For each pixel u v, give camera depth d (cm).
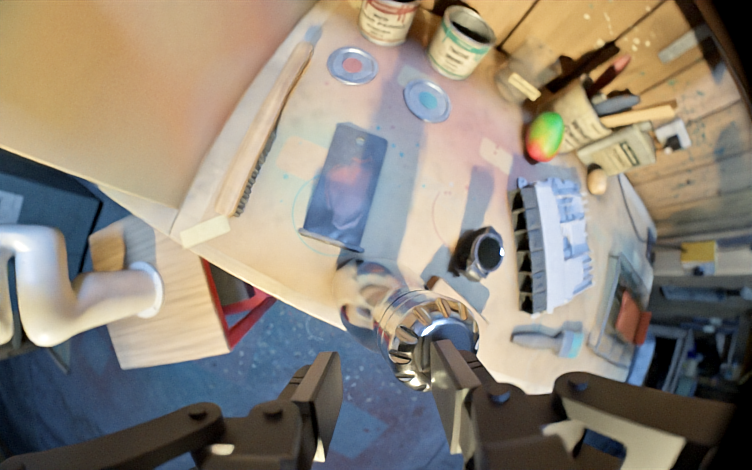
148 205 32.2
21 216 59.5
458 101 34.1
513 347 30.7
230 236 31.9
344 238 31.5
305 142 33.0
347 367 112.9
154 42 14.8
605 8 11.9
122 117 16.3
